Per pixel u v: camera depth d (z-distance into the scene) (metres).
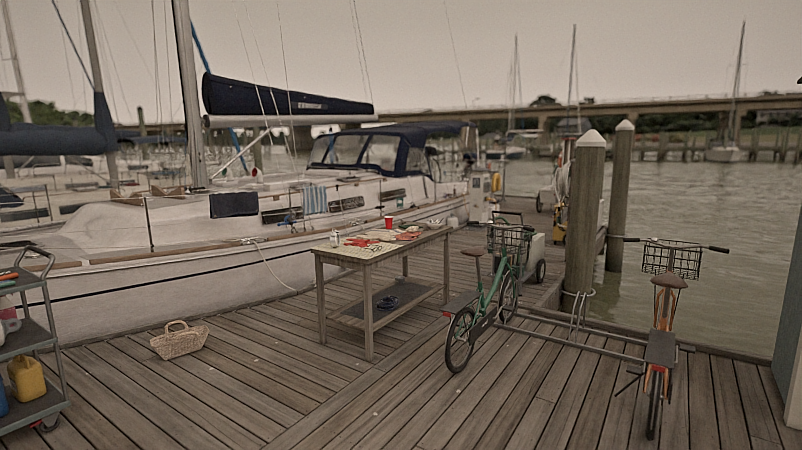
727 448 2.275
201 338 3.395
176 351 3.307
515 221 8.707
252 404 2.714
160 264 4.114
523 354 3.302
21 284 2.294
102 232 4.687
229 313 4.175
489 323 3.277
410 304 3.735
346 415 2.593
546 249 6.454
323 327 3.486
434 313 4.108
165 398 2.790
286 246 5.016
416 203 7.882
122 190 9.922
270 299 4.456
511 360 3.238
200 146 5.840
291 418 2.571
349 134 8.708
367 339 3.191
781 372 2.751
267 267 4.870
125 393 2.850
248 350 3.422
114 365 3.217
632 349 3.357
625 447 2.293
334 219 6.327
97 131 9.756
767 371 3.016
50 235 5.074
